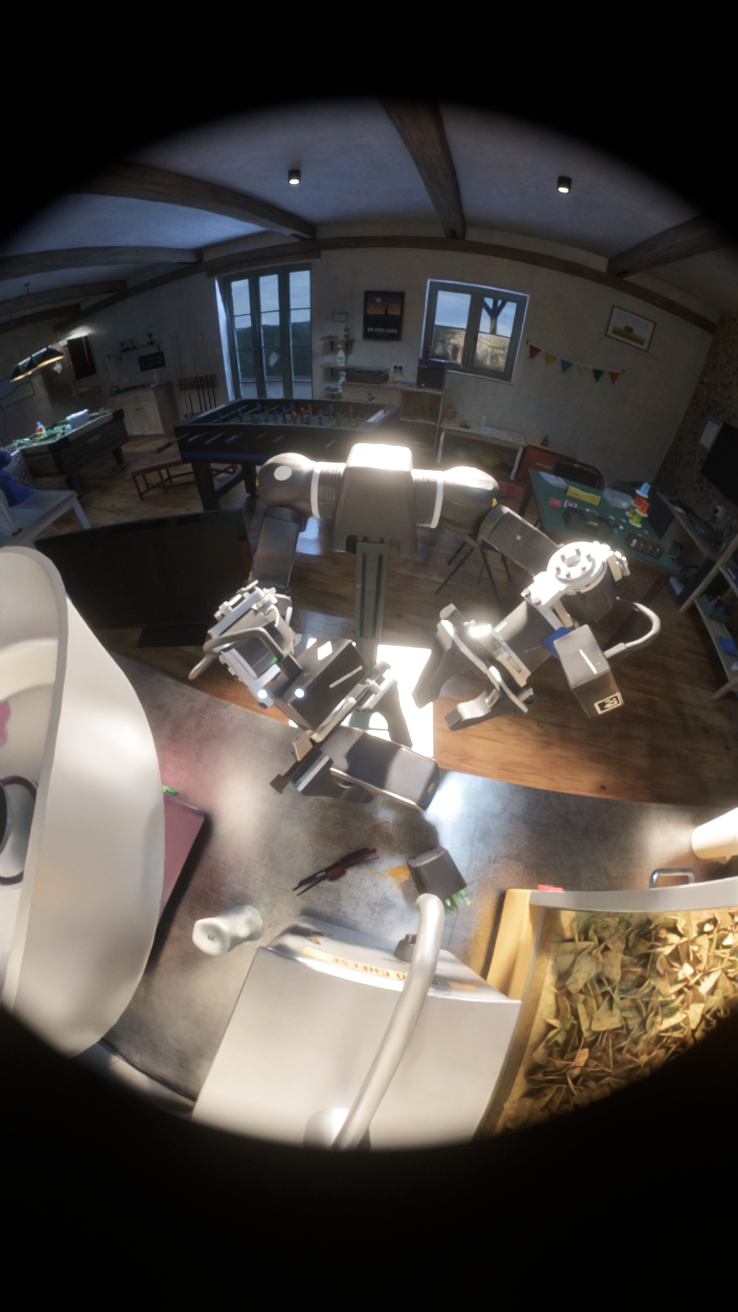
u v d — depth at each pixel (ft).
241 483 10.009
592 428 10.069
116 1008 0.298
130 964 0.377
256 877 1.195
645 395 8.258
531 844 1.320
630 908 0.489
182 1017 0.677
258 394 13.319
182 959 0.876
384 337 9.904
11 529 4.037
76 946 0.263
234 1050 0.354
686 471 8.170
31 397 11.169
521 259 6.321
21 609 0.901
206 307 9.759
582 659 0.684
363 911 1.129
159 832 0.642
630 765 4.354
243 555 4.770
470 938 1.037
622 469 10.706
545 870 1.226
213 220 5.068
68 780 0.389
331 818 1.412
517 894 1.043
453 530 1.786
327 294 8.963
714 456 6.247
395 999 0.494
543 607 0.859
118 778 0.549
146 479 9.755
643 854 1.204
